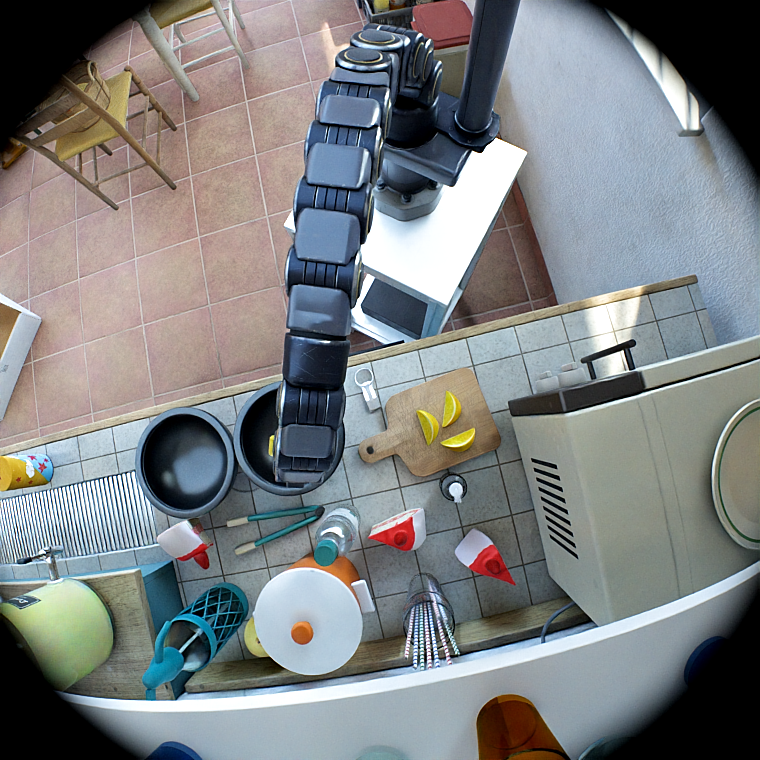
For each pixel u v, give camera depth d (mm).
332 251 293
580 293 1378
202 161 1867
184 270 1811
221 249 1806
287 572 601
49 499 812
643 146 854
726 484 444
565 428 489
